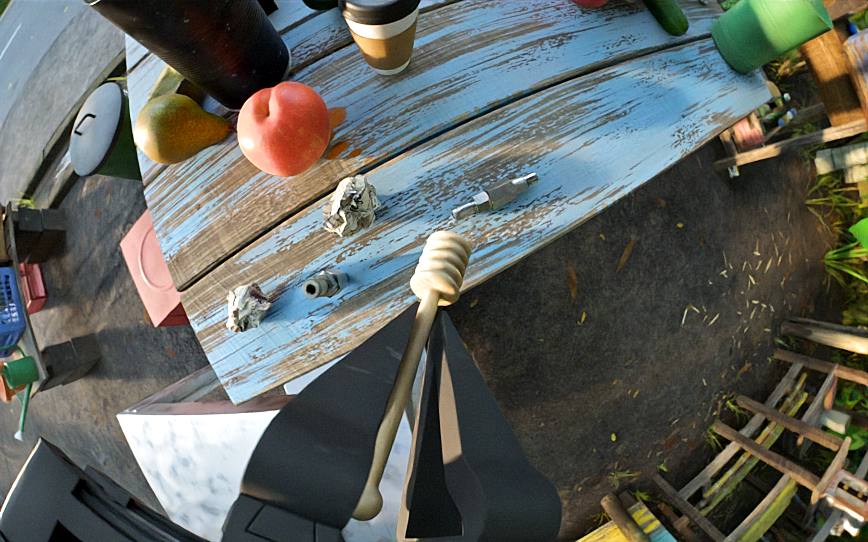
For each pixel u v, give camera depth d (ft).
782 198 3.481
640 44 0.933
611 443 3.402
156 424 0.920
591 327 3.355
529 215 0.927
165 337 3.186
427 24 0.907
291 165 0.742
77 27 2.721
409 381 0.310
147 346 3.175
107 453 3.137
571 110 0.927
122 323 3.152
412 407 2.667
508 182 0.860
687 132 0.945
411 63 0.908
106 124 1.787
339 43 0.898
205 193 0.892
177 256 0.891
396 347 0.269
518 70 0.919
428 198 0.917
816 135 1.568
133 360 3.166
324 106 0.744
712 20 0.948
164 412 0.962
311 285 0.647
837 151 2.674
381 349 0.259
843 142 2.838
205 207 0.893
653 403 3.414
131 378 3.166
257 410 0.959
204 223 0.893
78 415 3.108
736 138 2.880
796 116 2.616
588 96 0.928
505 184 0.860
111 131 1.817
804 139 1.755
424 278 0.376
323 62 0.898
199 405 1.056
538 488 0.166
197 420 0.927
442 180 0.917
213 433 0.930
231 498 0.935
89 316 3.118
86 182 3.073
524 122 0.922
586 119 0.929
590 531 3.435
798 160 3.377
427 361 0.341
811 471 1.673
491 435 0.220
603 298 3.355
